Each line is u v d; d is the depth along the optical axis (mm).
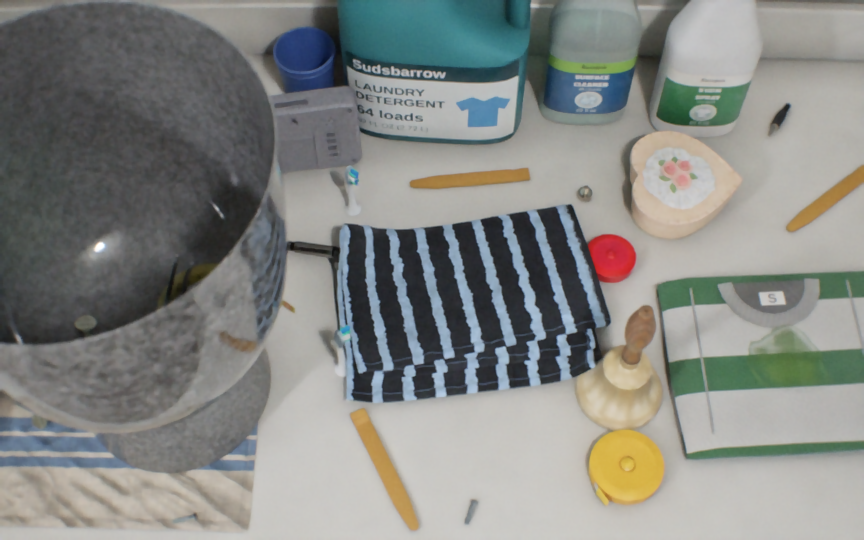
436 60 1055
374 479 987
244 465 994
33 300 921
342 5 1030
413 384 1024
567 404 1021
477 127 1140
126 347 677
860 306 1046
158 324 672
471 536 960
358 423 1012
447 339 1039
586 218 1124
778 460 991
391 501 977
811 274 1065
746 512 967
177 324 687
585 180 1147
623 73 1111
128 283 958
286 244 808
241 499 978
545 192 1140
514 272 1074
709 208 1084
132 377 713
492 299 1059
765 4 1163
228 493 981
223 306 715
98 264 957
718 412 993
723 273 1089
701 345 1027
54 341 917
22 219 910
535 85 1212
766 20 1173
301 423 1015
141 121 902
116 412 758
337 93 1080
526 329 1043
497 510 972
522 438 1005
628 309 1071
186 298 670
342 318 1051
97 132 905
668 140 1127
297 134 1100
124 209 958
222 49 786
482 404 1023
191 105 874
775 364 1014
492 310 1053
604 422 1005
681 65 1079
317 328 1064
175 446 962
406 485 984
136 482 987
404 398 1017
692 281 1062
